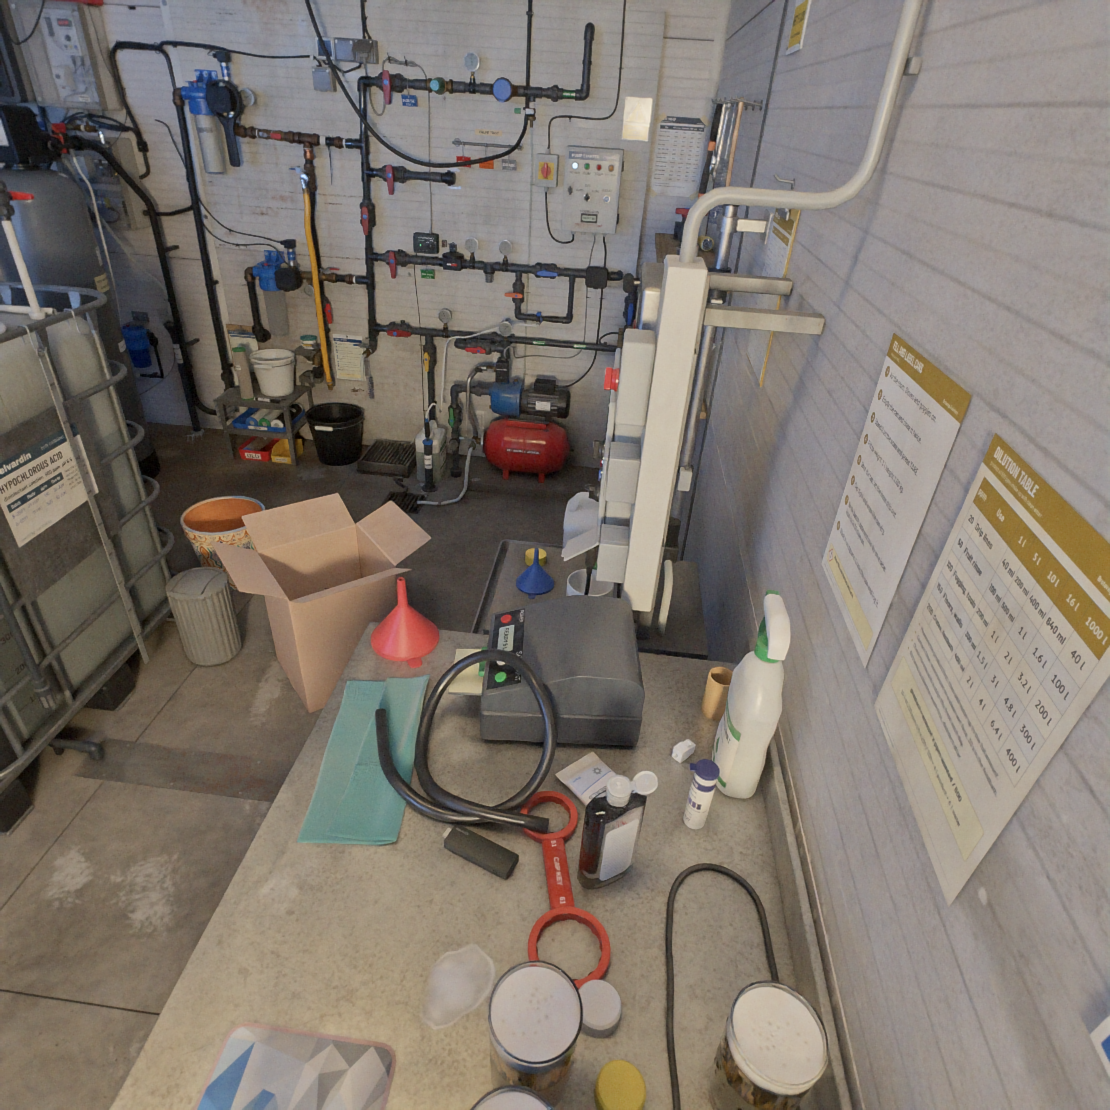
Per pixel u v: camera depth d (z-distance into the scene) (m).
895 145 0.814
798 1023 0.603
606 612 1.063
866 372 0.829
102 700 2.128
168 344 3.747
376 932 0.775
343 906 0.798
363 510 3.306
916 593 0.641
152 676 2.311
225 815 1.888
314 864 0.839
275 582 2.023
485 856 0.845
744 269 1.759
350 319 3.519
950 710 0.556
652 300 1.056
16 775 1.812
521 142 3.020
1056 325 0.478
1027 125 0.540
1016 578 0.488
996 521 0.520
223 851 1.800
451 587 2.826
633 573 1.128
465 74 2.910
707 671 1.170
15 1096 1.346
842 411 0.900
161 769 1.999
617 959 0.766
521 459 3.433
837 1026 0.712
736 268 1.869
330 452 3.623
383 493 3.457
